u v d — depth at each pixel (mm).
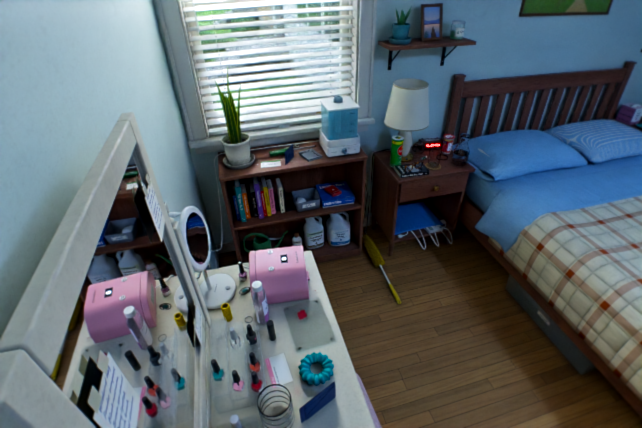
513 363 1743
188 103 1844
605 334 1390
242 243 2435
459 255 2388
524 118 2426
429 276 2243
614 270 1421
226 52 1810
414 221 2440
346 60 1969
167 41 1649
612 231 1642
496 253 2076
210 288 1164
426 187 2090
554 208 1780
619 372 1350
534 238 1725
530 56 2208
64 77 594
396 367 1754
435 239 2529
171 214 1178
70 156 574
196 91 1837
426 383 1681
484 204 2105
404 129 1982
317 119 2108
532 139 2179
